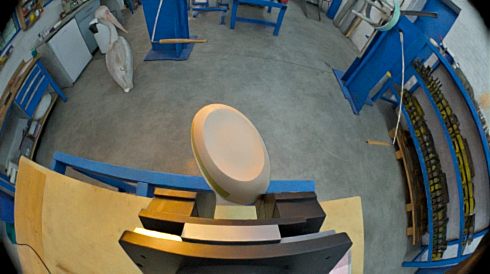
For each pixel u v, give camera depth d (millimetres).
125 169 417
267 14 2718
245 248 51
